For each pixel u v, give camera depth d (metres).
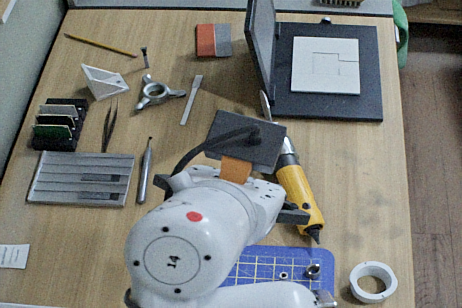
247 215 0.532
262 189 0.621
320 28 1.209
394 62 1.175
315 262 0.943
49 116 1.051
